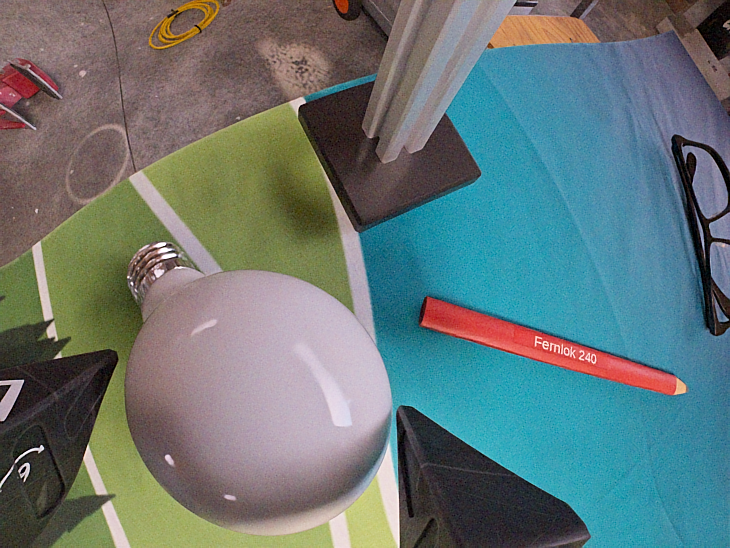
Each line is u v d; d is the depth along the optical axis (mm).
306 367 86
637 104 220
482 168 184
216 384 79
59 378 68
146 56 952
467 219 179
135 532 131
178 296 98
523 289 178
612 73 221
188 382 79
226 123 955
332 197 171
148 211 158
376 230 171
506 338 164
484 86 194
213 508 79
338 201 171
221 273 107
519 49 205
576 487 167
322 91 179
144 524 133
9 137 843
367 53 1050
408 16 93
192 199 162
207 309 90
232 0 1028
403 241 172
